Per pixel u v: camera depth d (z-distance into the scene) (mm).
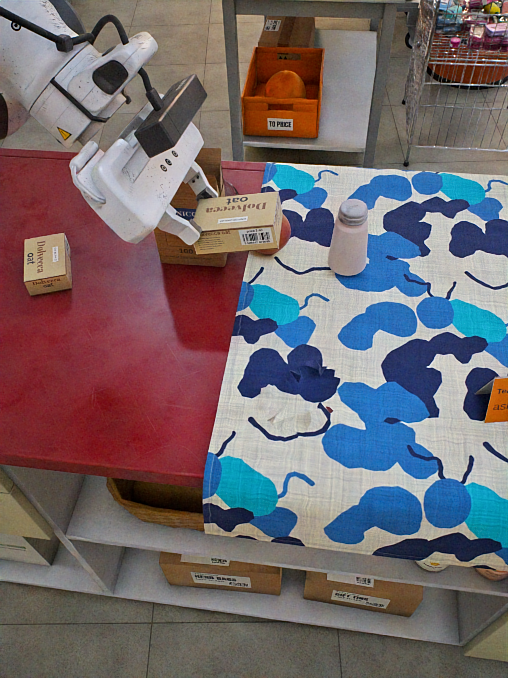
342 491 663
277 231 620
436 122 2698
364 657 1379
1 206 990
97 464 695
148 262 898
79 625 1441
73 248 922
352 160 2544
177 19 3415
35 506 957
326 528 681
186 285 866
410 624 1311
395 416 719
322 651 1390
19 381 770
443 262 876
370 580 1228
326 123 2423
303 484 668
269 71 2561
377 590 1216
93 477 1127
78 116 541
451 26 2244
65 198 998
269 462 682
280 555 1026
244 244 622
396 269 870
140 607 1462
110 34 3328
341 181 996
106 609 1462
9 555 1389
